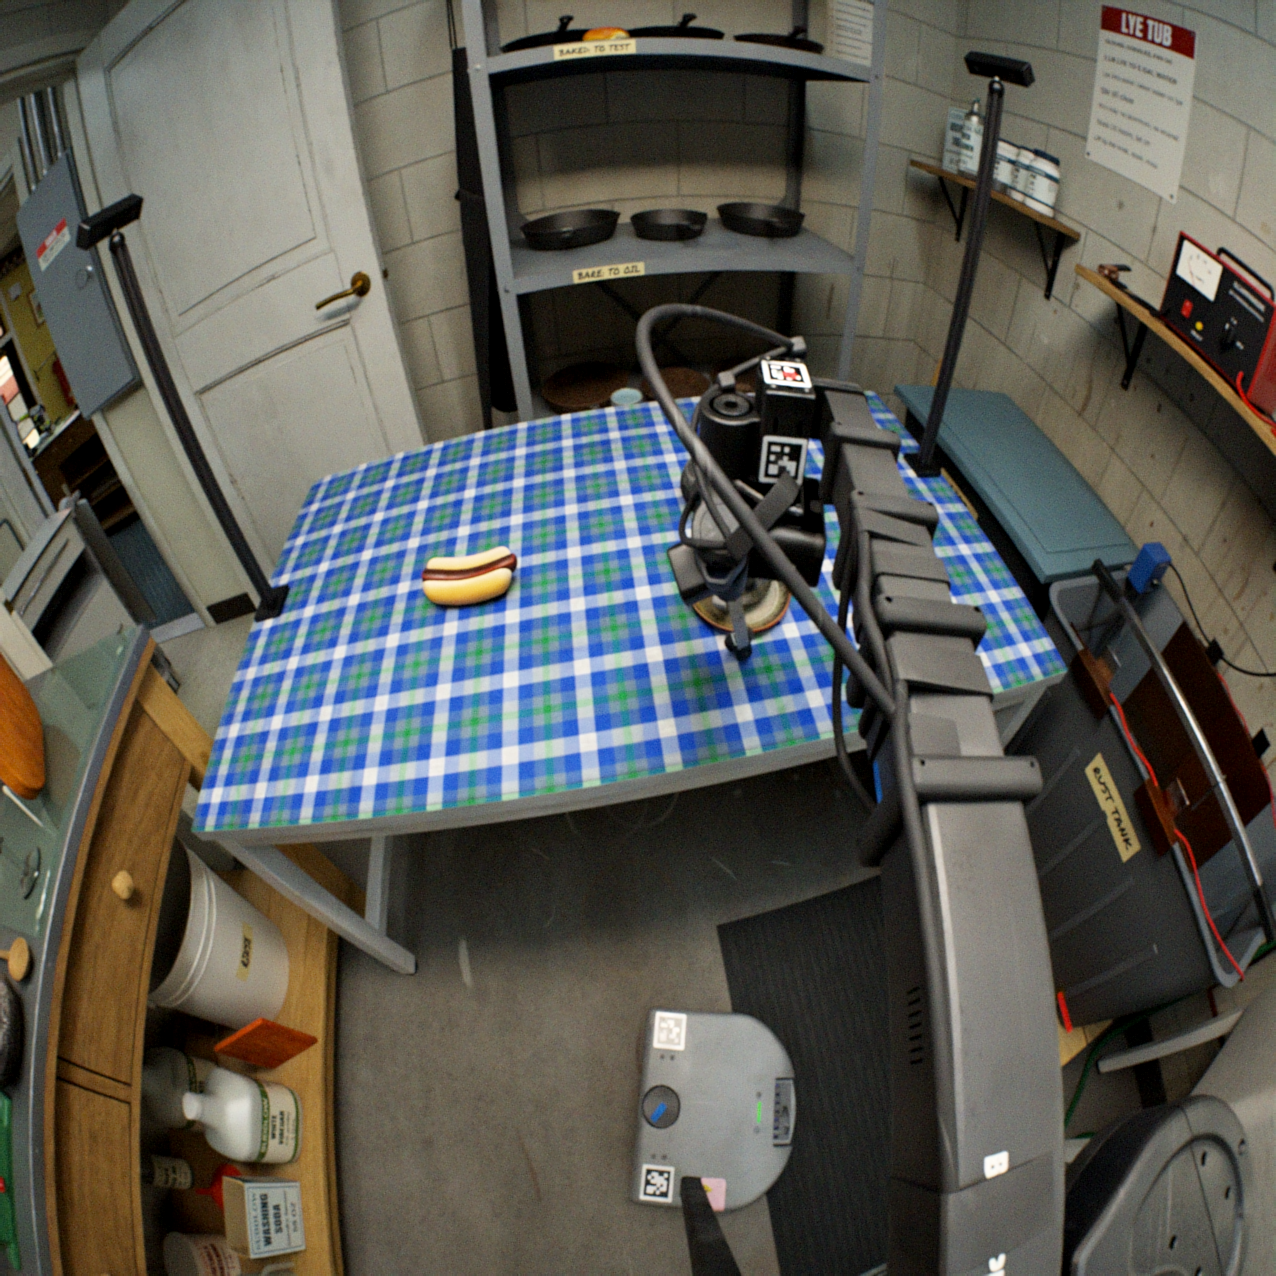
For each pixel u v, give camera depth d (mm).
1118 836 574
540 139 1046
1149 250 552
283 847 880
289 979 909
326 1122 778
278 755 580
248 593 1640
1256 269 286
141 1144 537
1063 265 832
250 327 997
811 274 1414
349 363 1167
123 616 1303
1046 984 109
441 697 622
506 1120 920
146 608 1463
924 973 115
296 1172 669
